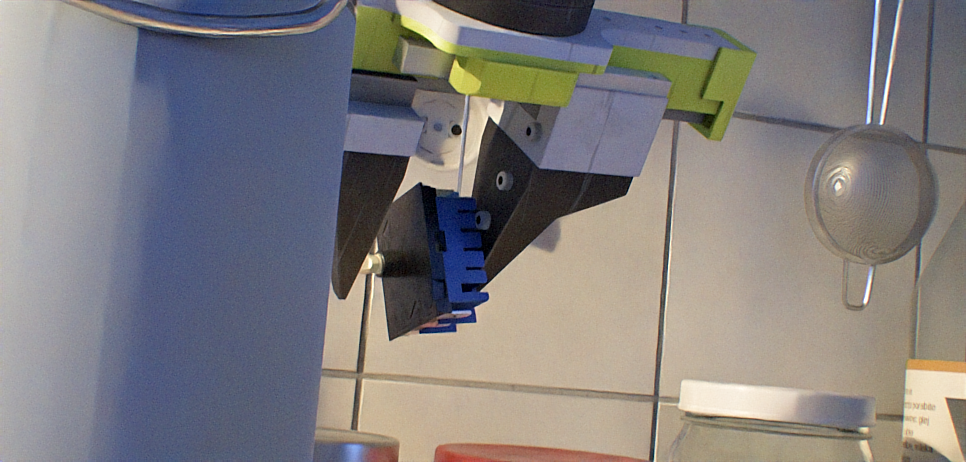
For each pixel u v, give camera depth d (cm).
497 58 32.6
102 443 16.2
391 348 55.6
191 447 16.9
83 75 16.4
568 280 58.7
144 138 16.6
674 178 61.0
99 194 16.4
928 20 66.6
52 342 16.1
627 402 59.2
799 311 62.6
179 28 16.6
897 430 64.0
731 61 38.6
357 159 33.9
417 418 55.8
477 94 32.8
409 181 55.3
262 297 17.8
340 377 54.8
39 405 16.0
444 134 57.1
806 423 48.2
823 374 62.8
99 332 16.3
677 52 37.7
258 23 17.0
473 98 56.7
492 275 39.6
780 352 62.1
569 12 33.2
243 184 17.5
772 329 62.0
